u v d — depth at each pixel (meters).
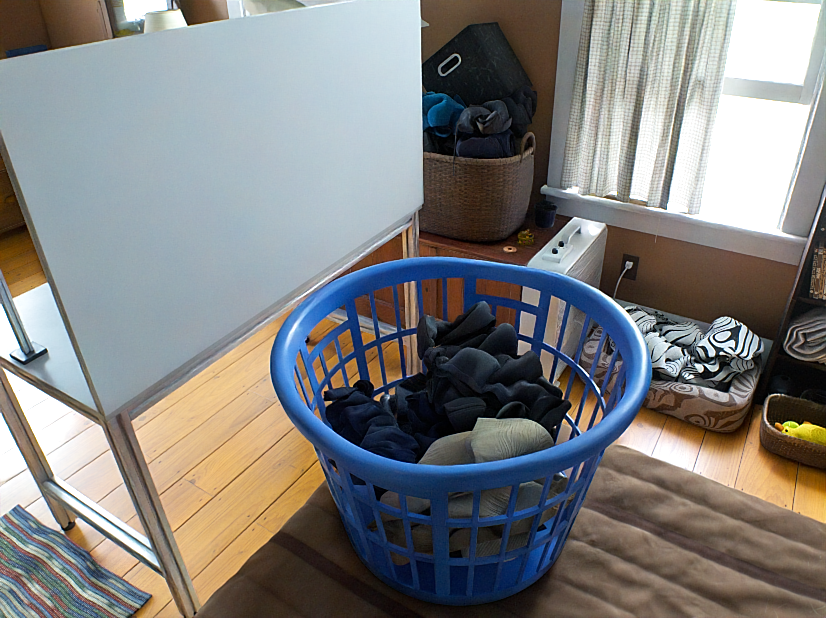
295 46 1.362
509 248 2.343
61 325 1.462
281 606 0.947
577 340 2.523
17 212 3.720
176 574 1.485
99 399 1.150
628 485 1.140
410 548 0.852
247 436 2.209
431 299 2.597
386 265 1.130
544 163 2.581
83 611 1.613
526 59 2.416
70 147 0.977
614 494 1.128
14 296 3.140
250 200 1.367
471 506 0.830
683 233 2.374
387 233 1.950
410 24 1.731
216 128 1.231
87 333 1.093
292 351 0.931
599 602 0.946
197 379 2.504
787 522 1.051
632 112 2.238
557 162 2.528
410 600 0.966
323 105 1.499
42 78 0.909
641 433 2.173
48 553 1.773
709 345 2.240
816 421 2.187
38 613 1.604
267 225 1.437
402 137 1.851
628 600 0.947
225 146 1.264
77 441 2.197
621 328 0.939
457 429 0.948
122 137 1.054
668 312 2.581
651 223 2.427
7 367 1.395
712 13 1.979
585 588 0.971
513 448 0.861
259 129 1.335
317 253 1.633
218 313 1.370
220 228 1.311
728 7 1.899
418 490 0.709
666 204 2.305
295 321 0.971
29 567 1.732
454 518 0.829
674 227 2.383
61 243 1.007
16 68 0.872
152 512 1.365
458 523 0.787
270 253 1.471
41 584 1.684
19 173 0.917
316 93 1.465
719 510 1.082
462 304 2.524
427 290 2.594
